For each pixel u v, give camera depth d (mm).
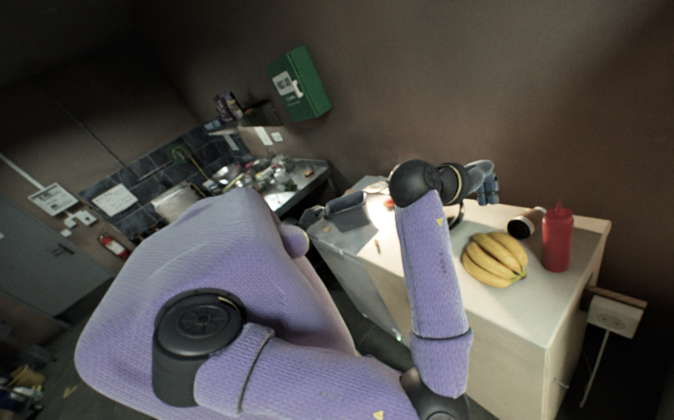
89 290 4020
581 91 732
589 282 686
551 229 559
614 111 711
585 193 897
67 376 2952
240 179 2735
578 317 741
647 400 1030
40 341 3812
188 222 575
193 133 4365
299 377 301
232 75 2267
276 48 1581
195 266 384
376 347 1671
